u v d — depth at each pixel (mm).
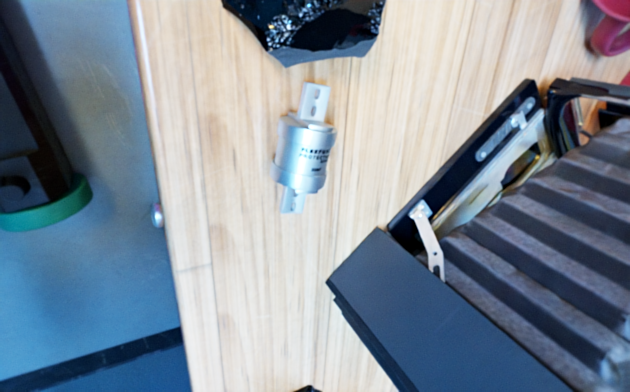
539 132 276
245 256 212
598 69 291
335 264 250
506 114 253
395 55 200
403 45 200
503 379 160
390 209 251
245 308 230
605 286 173
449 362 176
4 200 736
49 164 766
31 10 792
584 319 170
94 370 1160
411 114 223
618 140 211
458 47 217
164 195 176
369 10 137
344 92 195
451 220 273
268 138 187
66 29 832
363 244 248
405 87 212
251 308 232
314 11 138
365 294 225
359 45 156
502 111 250
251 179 193
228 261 208
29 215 780
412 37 200
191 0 146
